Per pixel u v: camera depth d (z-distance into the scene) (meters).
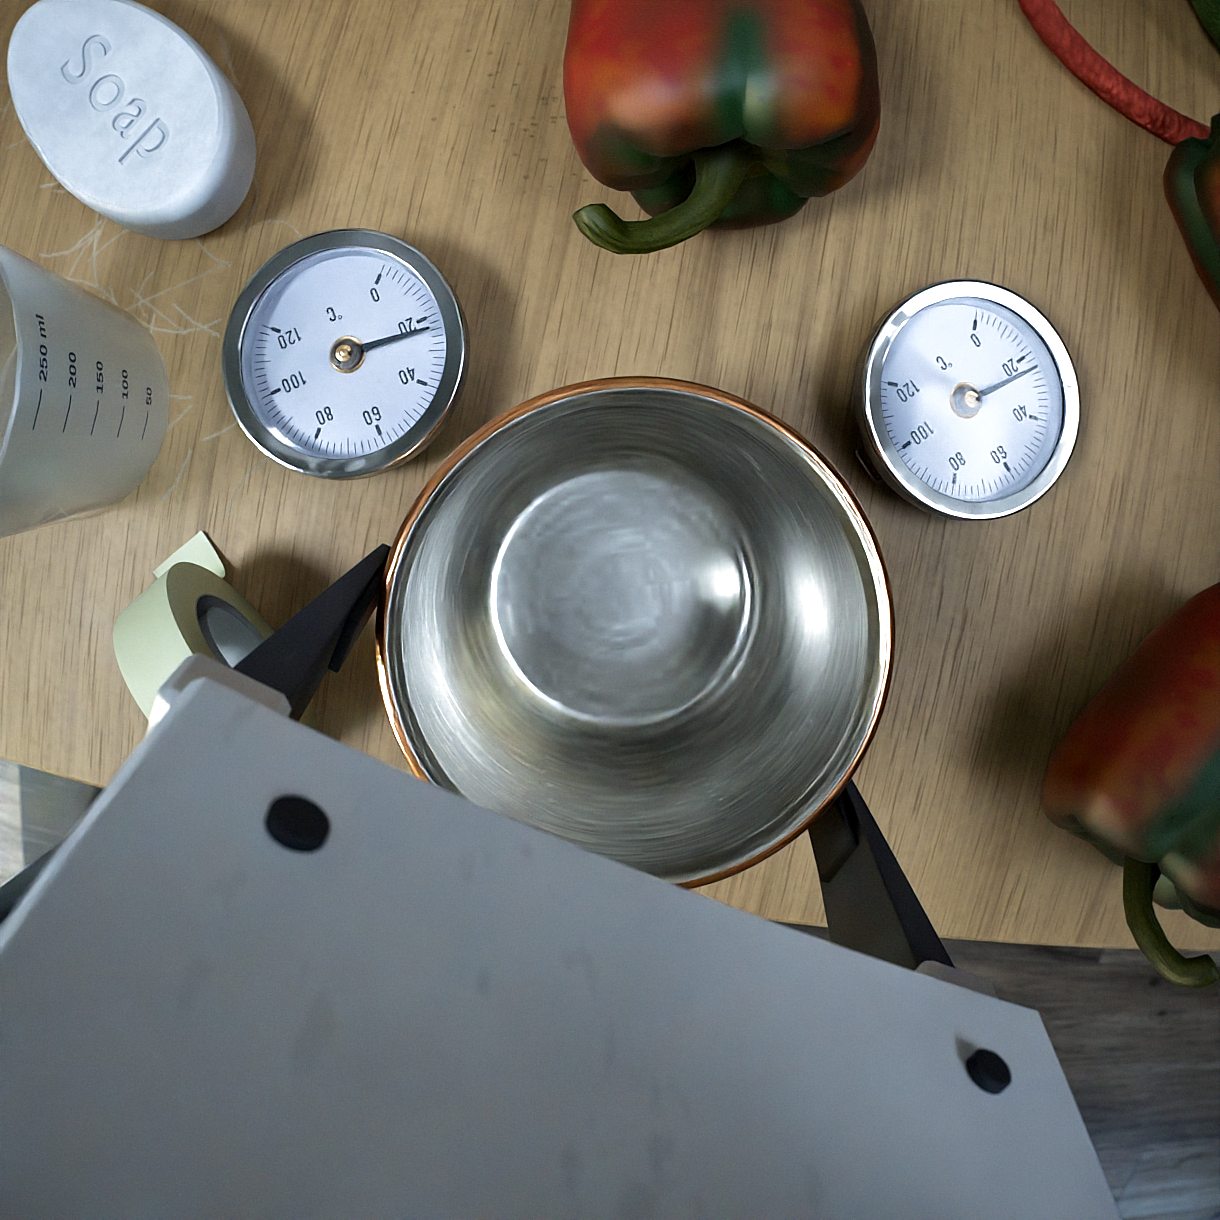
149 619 0.201
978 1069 0.094
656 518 0.251
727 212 0.228
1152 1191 1.185
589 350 0.248
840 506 0.166
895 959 0.139
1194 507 0.259
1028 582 0.258
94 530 0.246
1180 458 0.257
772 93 0.172
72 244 0.238
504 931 0.085
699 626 0.254
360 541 0.250
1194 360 0.254
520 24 0.238
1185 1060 1.159
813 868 0.264
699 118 0.175
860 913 0.156
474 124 0.240
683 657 0.255
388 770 0.097
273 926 0.072
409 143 0.240
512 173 0.242
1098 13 0.243
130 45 0.208
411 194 0.242
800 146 0.185
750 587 0.253
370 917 0.078
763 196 0.220
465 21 0.237
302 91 0.237
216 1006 0.062
